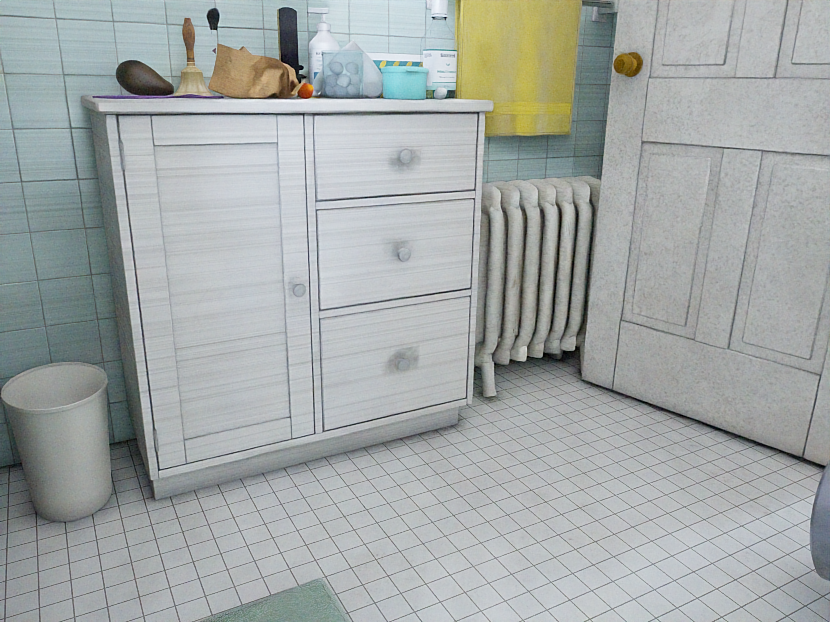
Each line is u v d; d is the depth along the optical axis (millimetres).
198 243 1339
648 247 1868
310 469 1624
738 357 1747
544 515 1465
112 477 1579
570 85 1988
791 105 1541
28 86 1426
